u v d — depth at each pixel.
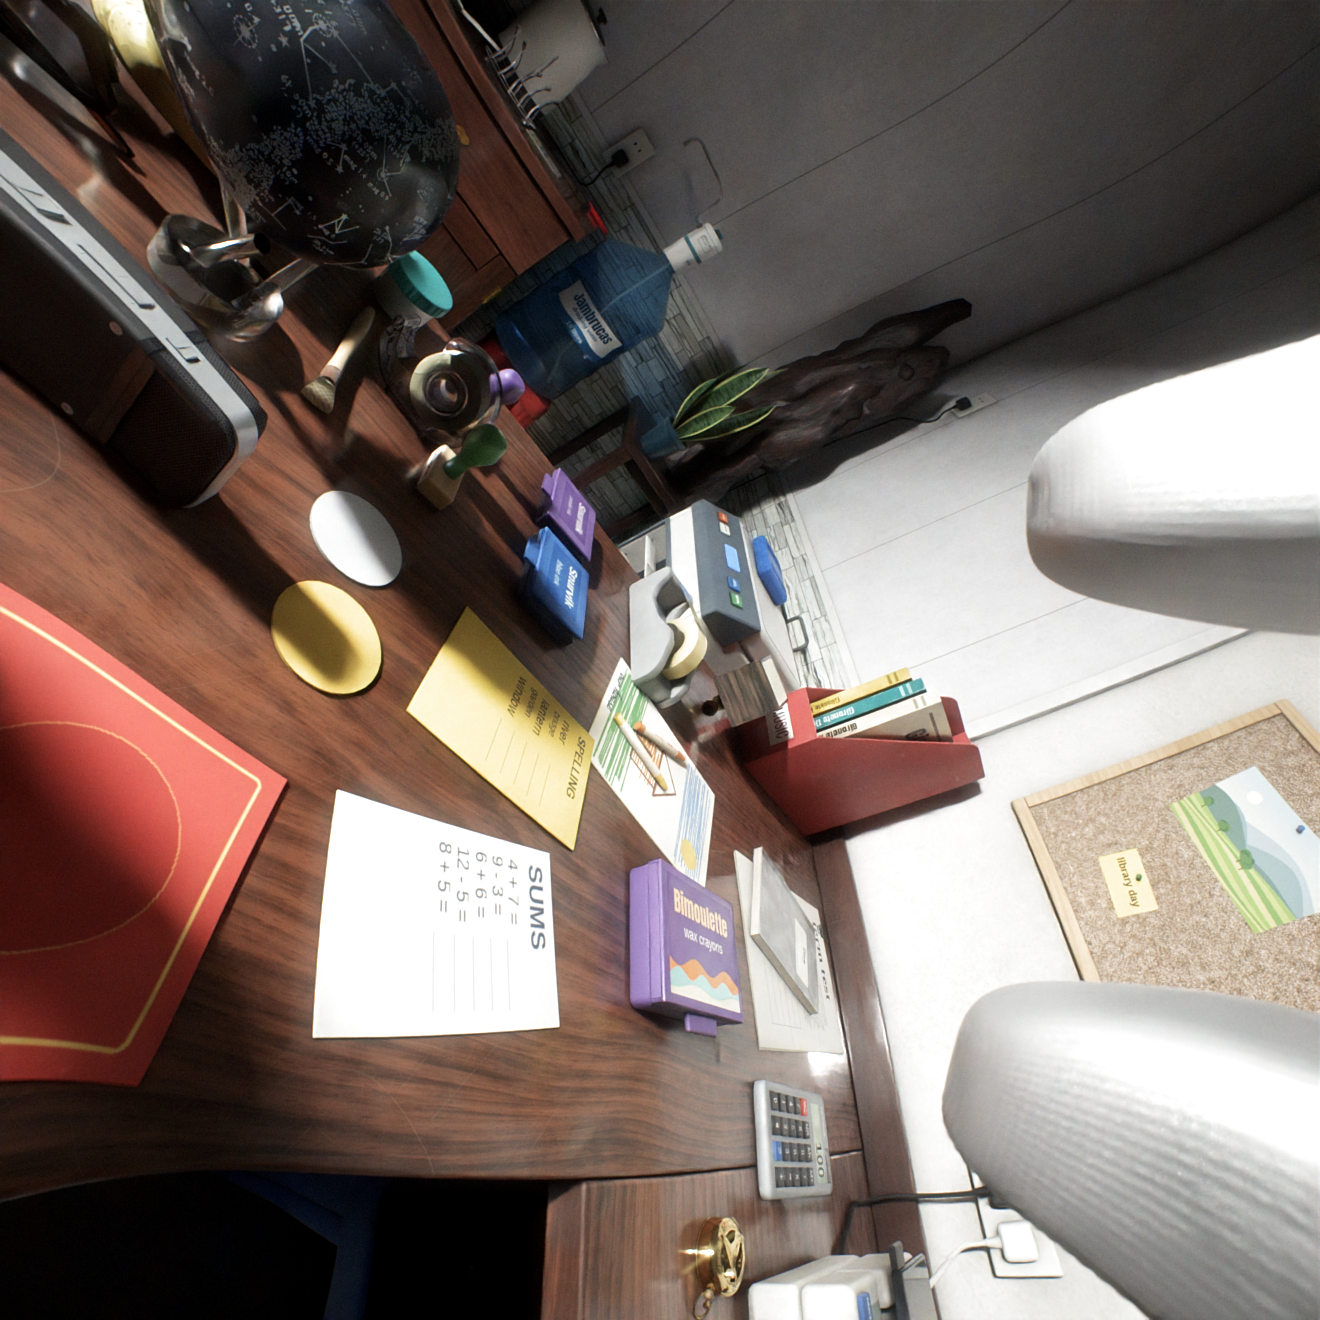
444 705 0.319
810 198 1.303
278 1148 0.157
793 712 0.794
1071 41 1.058
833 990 0.780
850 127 1.173
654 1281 0.271
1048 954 0.689
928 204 1.302
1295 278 1.118
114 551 0.177
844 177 1.262
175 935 0.156
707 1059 0.423
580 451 1.840
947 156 1.212
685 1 1.000
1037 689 0.913
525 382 1.360
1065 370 1.364
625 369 1.647
